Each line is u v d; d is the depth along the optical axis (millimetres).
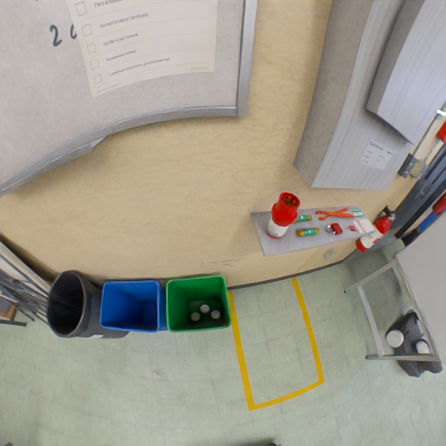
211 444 343
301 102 221
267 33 110
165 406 527
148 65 125
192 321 1005
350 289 1077
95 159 231
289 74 174
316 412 472
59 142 153
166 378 693
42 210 255
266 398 626
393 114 118
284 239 411
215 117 236
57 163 141
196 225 473
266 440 362
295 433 375
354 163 247
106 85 123
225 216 463
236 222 495
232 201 418
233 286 1112
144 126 218
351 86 120
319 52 127
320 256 979
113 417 343
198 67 149
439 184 709
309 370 747
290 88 198
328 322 994
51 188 225
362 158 236
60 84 79
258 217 457
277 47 131
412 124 121
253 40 114
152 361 763
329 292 1168
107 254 518
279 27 98
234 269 829
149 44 96
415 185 476
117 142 224
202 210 425
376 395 413
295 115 244
